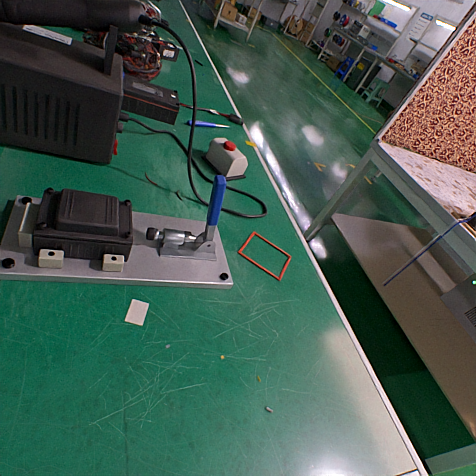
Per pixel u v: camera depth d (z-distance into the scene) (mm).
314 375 385
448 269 2057
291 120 3761
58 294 329
